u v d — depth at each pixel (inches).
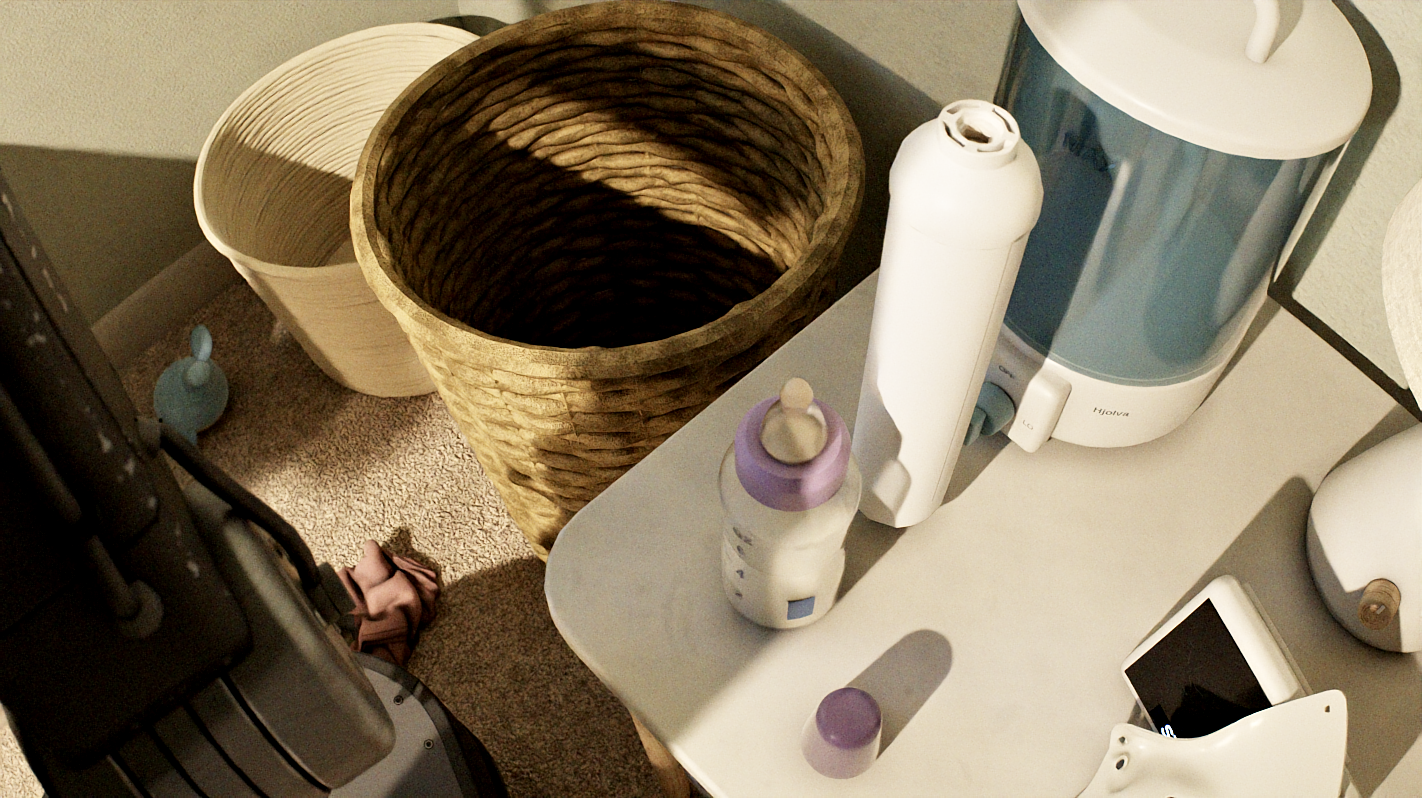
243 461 48.81
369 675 32.97
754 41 33.27
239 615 8.81
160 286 51.20
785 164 35.86
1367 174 21.00
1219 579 16.50
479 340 26.78
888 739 18.83
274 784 9.26
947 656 19.66
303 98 48.94
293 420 50.02
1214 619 16.41
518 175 38.29
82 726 7.99
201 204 42.34
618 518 21.48
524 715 42.00
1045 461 21.87
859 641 19.91
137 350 52.28
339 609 10.80
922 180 13.13
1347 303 23.71
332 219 54.30
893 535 21.09
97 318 49.44
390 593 43.44
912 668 19.57
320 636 9.57
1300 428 22.05
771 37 33.18
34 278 7.17
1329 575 19.22
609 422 29.28
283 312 44.50
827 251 28.12
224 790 8.92
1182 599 20.01
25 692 7.52
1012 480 21.66
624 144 38.89
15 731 8.18
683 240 42.60
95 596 7.70
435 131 33.97
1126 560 20.55
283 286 41.35
